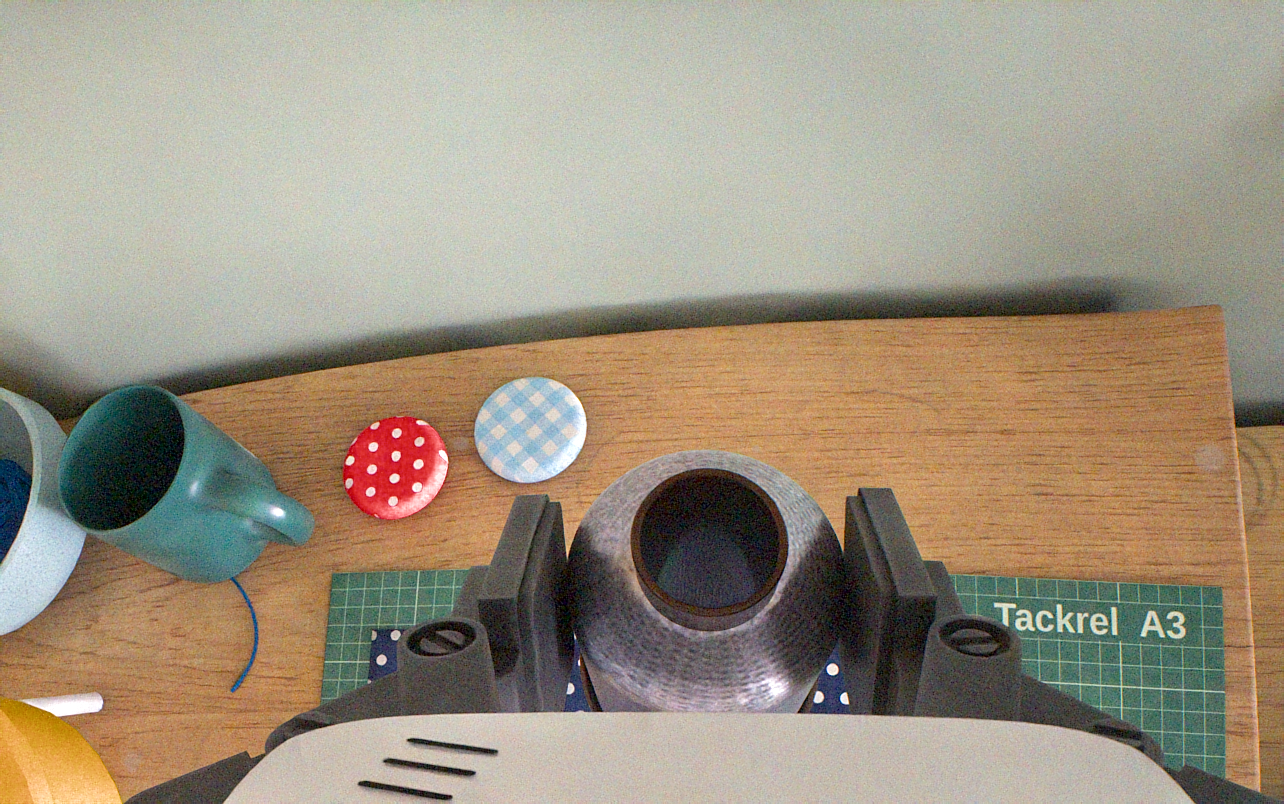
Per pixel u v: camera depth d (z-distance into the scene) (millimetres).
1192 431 385
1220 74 297
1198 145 325
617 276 481
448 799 92
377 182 420
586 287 495
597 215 431
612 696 168
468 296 515
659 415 490
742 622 142
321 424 566
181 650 588
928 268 428
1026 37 289
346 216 449
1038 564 412
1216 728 372
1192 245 376
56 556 560
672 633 146
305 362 602
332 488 559
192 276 506
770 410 468
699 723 97
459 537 527
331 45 333
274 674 562
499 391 512
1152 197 352
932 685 106
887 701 128
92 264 493
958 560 427
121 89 358
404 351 582
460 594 155
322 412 567
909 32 294
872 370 449
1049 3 277
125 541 501
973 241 400
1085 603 399
